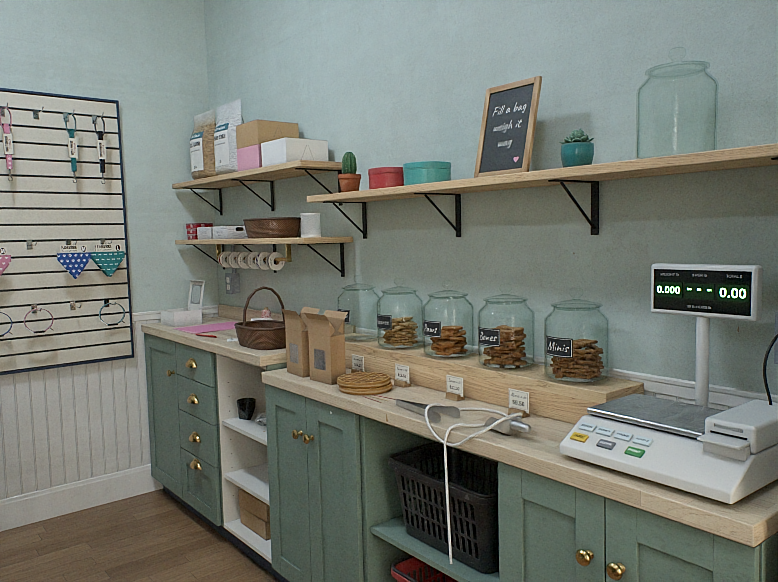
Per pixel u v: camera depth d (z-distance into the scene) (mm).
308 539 2356
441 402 2004
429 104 2352
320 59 2859
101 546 3028
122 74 3455
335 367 2282
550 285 2000
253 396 3026
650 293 1752
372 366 2422
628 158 1773
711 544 1220
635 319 1791
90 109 3343
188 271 3726
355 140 2707
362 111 2657
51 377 3325
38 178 3217
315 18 2865
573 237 1924
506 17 2058
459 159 2257
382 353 2369
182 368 3168
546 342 1810
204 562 2848
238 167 3018
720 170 1592
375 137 2604
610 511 1379
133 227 3528
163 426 3450
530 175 1743
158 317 3632
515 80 2047
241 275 3598
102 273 3419
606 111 1814
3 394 3201
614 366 1852
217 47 3613
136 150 3517
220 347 2788
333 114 2815
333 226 2877
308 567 2370
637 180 1757
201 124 3509
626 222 1791
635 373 1796
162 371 3404
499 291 2160
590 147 1697
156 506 3454
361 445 2095
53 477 3357
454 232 2302
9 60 3144
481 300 2226
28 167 3189
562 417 1776
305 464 2335
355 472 2096
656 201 1721
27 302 3216
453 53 2244
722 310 1489
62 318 3326
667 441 1363
